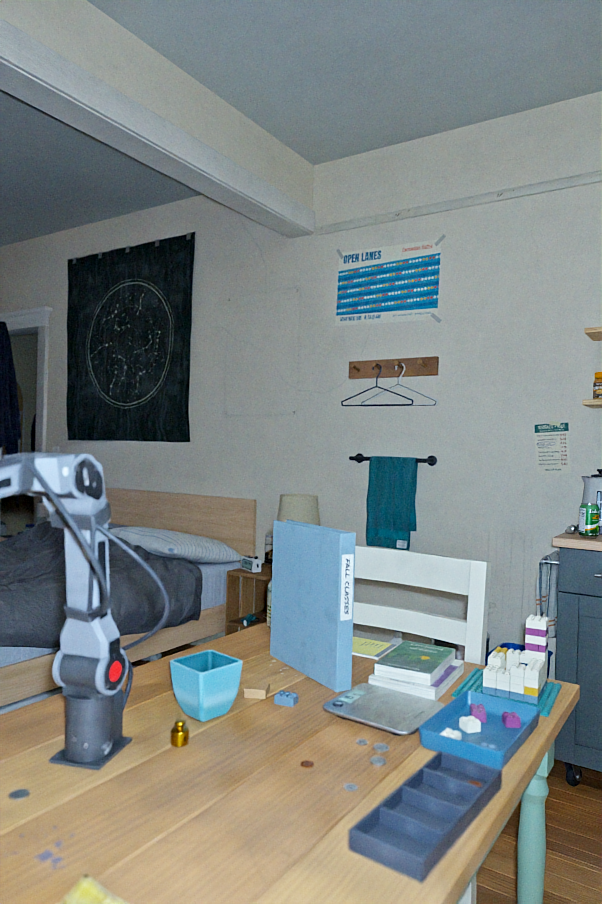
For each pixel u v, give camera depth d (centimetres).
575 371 270.9
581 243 270.0
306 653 125.4
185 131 262.3
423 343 308.4
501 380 287.8
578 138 271.1
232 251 373.6
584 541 219.6
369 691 113.1
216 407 379.2
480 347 293.2
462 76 258.9
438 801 77.0
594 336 256.4
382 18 225.7
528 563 280.7
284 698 110.3
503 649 124.4
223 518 368.6
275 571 136.0
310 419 343.2
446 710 104.3
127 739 95.2
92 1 221.2
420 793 78.5
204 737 97.3
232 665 104.1
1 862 67.0
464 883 68.7
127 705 108.5
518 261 284.2
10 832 72.2
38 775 84.8
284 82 266.6
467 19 225.0
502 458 287.3
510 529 285.0
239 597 353.4
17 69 199.7
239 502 362.3
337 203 335.2
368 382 324.4
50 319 466.4
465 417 296.7
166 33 237.2
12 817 75.1
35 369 589.6
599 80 259.0
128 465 420.0
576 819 209.6
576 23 225.4
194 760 90.0
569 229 272.7
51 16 209.6
